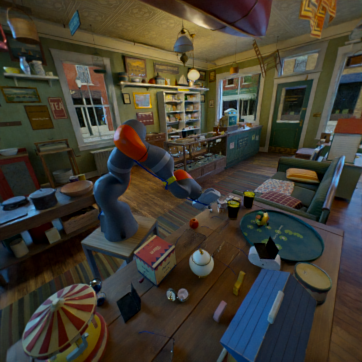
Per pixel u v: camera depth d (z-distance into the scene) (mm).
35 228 1726
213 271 784
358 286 1400
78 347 474
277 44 4488
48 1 2410
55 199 1727
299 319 462
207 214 1209
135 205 2805
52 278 1612
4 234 1486
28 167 2959
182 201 2850
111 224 1072
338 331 1132
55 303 447
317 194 1334
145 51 4355
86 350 498
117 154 860
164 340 557
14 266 1766
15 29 1578
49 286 1532
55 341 411
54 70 3221
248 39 4155
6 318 1303
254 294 534
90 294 516
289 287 517
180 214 2489
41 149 3073
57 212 1741
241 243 936
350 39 3583
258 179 3536
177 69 5228
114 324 606
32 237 1759
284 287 511
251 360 370
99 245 1066
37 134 3267
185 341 552
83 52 3474
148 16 2923
